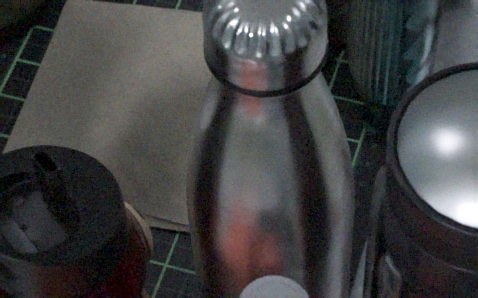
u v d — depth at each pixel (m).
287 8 0.430
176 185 0.697
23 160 0.533
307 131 0.473
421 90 0.414
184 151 0.709
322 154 0.486
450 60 0.746
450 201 0.390
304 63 0.440
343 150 0.502
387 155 0.400
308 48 0.435
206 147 0.490
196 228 0.532
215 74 0.451
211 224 0.515
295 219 0.500
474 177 0.394
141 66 0.742
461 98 0.411
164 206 0.691
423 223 0.394
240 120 0.467
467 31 0.757
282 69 0.437
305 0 0.433
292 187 0.487
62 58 0.747
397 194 0.400
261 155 0.475
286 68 0.437
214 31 0.435
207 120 0.483
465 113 0.407
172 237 0.685
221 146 0.481
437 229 0.390
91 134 0.717
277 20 0.428
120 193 0.528
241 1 0.432
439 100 0.410
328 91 0.485
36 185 0.534
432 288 0.423
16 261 0.498
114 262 0.527
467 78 0.415
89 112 0.725
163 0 0.774
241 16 0.429
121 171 0.703
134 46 0.749
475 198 0.390
